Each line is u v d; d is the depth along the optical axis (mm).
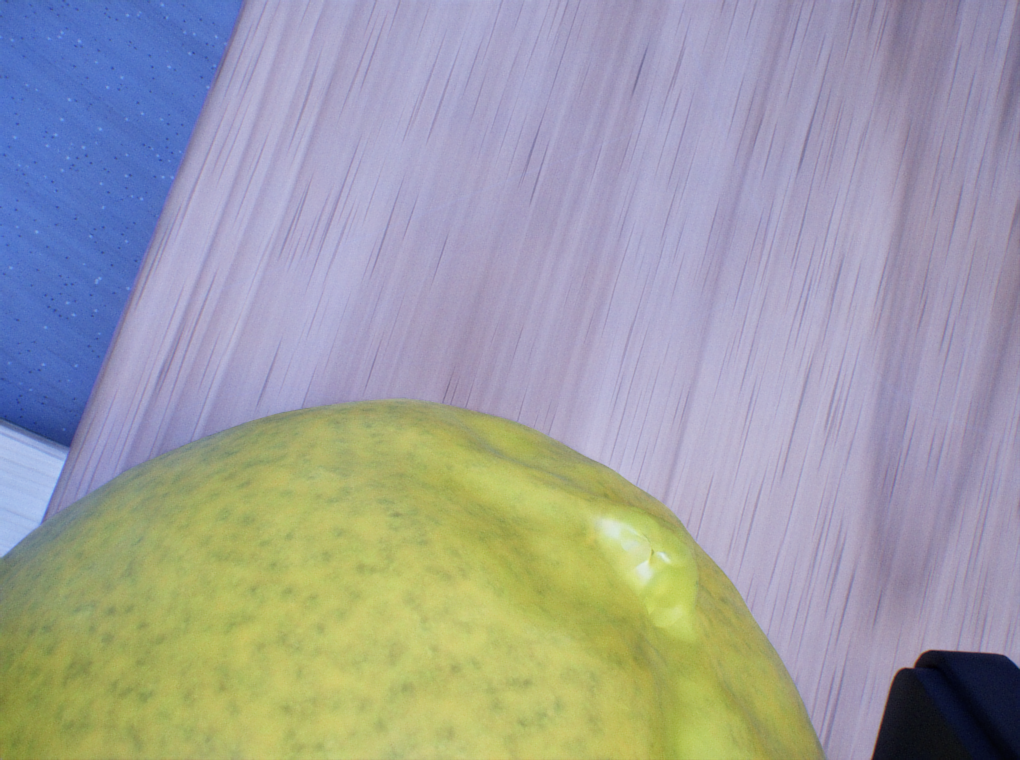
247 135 204
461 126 213
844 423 223
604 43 223
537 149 216
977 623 224
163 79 947
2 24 923
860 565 220
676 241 220
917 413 228
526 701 68
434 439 84
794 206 227
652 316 217
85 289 910
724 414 218
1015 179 240
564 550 79
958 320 233
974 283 235
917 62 239
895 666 219
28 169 912
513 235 213
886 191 233
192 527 76
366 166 208
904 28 239
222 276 199
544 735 68
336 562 71
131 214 926
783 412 221
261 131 204
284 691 66
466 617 70
